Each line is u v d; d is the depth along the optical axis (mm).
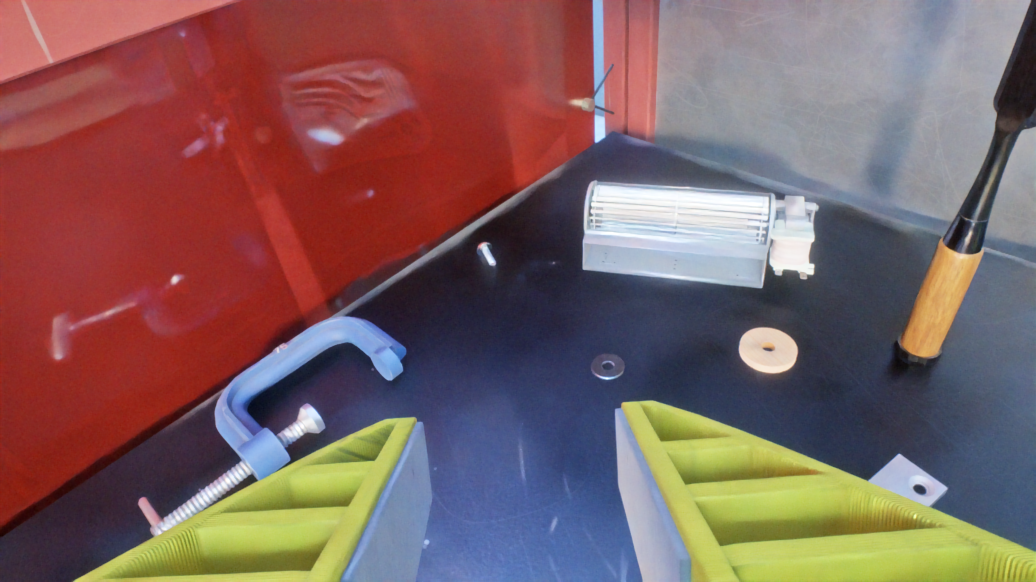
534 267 553
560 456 404
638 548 82
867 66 550
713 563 53
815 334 460
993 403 398
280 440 415
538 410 434
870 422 398
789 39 585
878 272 503
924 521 57
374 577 65
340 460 88
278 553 68
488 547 363
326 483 80
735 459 78
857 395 415
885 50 533
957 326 451
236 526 67
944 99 521
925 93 529
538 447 411
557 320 500
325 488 80
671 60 685
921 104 536
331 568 57
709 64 656
